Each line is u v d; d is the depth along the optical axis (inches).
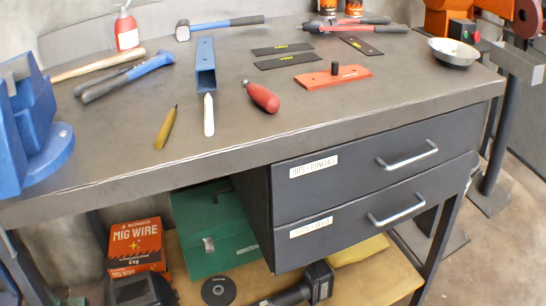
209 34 37.92
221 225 40.91
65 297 47.48
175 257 46.52
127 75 26.33
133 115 22.00
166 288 35.14
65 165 17.25
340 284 42.19
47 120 18.02
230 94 23.93
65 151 17.63
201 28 37.45
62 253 46.59
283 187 21.83
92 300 48.07
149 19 37.66
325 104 22.18
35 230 42.81
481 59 42.69
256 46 33.03
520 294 43.36
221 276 43.63
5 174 11.29
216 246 42.00
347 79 25.09
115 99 24.44
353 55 30.24
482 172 71.70
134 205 48.61
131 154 18.06
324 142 20.76
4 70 12.93
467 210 63.17
